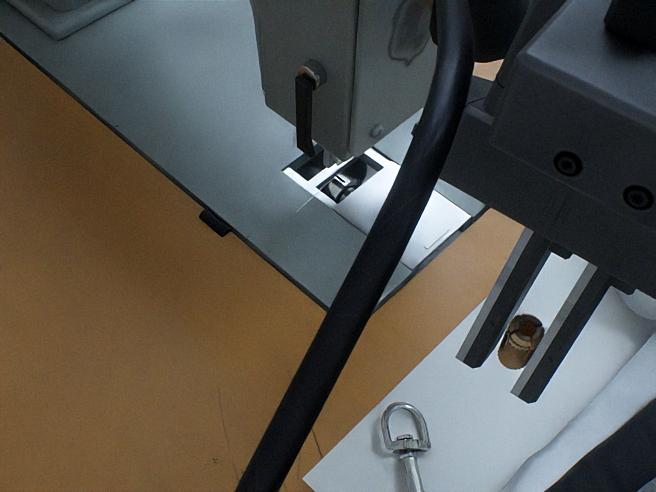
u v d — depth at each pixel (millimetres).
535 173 232
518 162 234
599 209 226
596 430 438
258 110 596
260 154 570
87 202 545
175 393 463
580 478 408
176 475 435
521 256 253
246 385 467
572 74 138
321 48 411
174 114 592
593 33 146
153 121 587
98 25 649
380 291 166
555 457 429
